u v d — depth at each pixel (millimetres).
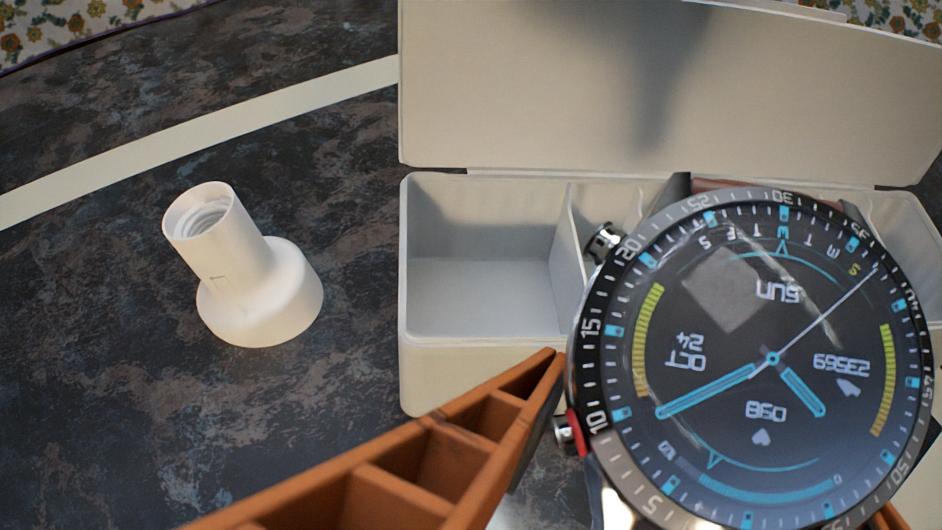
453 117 304
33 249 370
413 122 306
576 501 289
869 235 71
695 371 68
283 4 584
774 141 320
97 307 345
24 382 308
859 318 66
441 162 328
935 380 337
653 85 291
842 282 68
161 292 355
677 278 72
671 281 72
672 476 64
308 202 408
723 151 326
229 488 283
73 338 330
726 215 73
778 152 327
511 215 353
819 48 270
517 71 283
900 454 60
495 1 253
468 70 282
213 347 333
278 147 442
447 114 302
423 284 367
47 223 385
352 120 466
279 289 330
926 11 461
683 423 66
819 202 74
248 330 323
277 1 588
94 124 454
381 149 445
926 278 334
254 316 323
